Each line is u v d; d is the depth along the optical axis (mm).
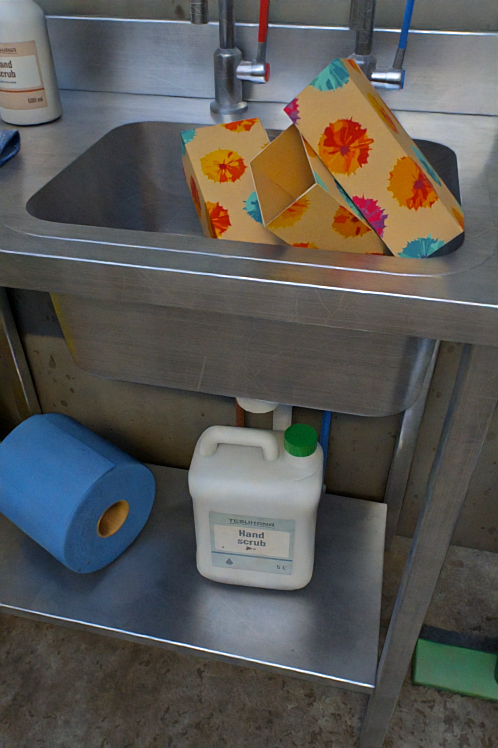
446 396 1057
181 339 591
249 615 942
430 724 1027
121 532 997
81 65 829
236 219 551
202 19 621
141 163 775
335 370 575
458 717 1035
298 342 562
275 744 1005
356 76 484
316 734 1016
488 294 446
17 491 933
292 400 613
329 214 481
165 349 605
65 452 936
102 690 1072
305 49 757
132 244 505
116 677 1089
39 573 1000
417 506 1243
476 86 741
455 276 466
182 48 788
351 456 1196
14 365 1181
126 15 793
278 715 1039
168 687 1075
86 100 817
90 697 1063
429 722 1030
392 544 1299
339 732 1018
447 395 1055
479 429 532
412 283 458
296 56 764
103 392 1238
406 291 450
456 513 603
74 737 1015
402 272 468
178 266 479
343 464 1215
